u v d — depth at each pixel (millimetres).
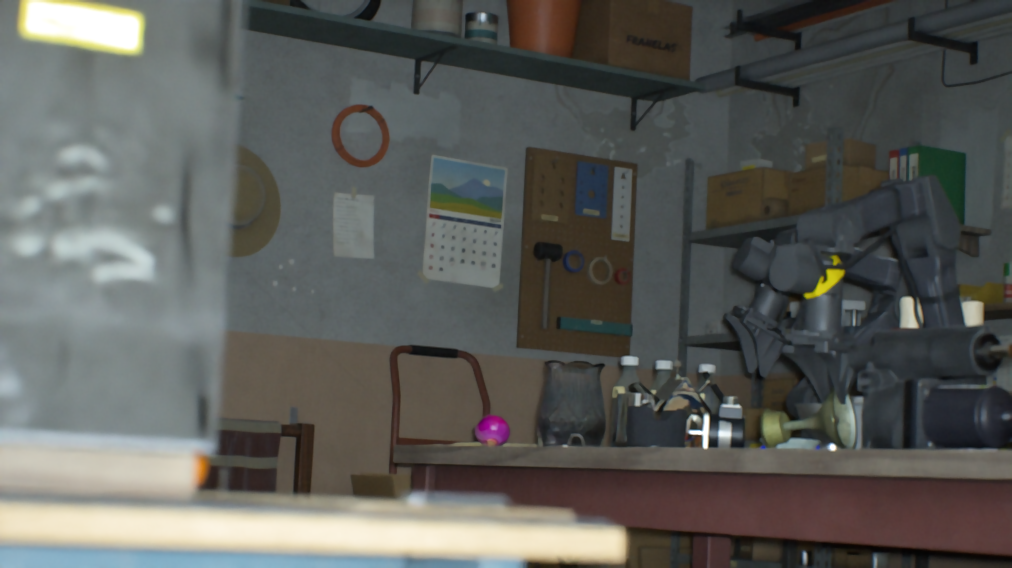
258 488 5795
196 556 1149
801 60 6252
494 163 6457
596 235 6621
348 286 6144
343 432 6097
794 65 6297
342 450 6091
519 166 6507
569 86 6623
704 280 6870
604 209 6637
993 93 5787
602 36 6409
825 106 6494
